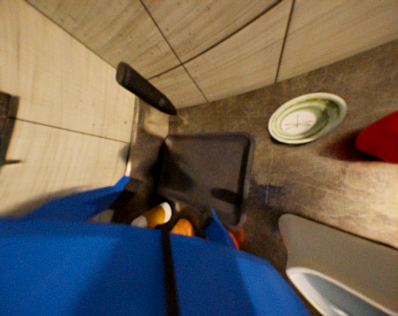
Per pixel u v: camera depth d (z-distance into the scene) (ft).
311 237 0.542
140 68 0.983
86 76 0.923
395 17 0.639
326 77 0.754
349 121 0.685
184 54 0.795
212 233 0.359
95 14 0.730
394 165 0.615
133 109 1.165
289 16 0.603
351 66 0.718
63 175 0.864
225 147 1.009
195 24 0.651
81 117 0.901
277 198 0.783
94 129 0.952
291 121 0.773
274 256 0.774
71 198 0.180
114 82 1.046
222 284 0.188
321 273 0.376
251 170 0.881
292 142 0.717
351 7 0.594
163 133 1.419
